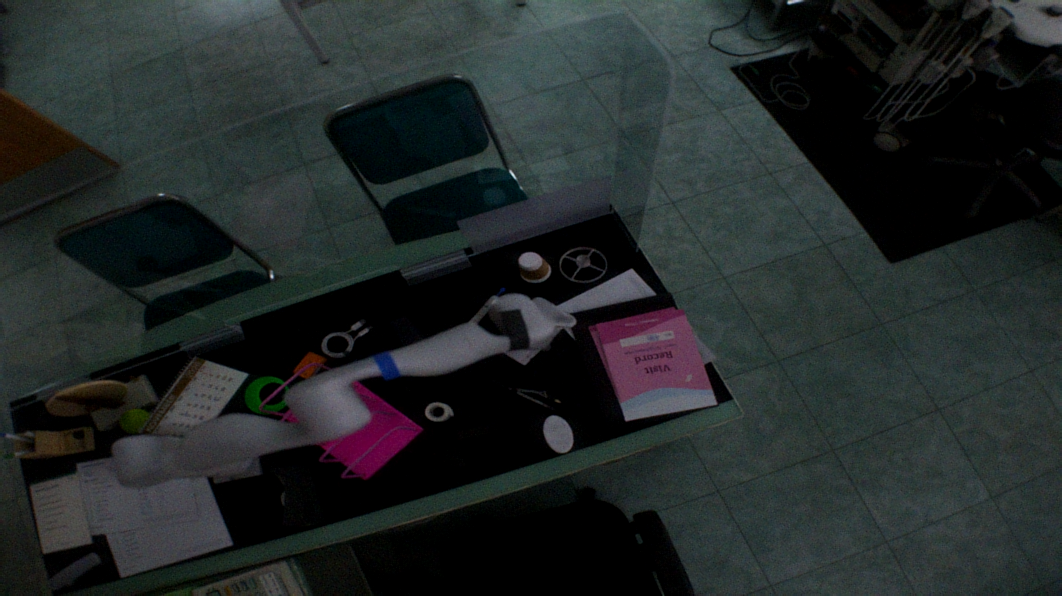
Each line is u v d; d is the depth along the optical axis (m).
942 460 1.794
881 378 1.901
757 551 1.758
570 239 1.343
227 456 0.848
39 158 2.175
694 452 1.877
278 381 1.283
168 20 2.788
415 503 1.186
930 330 1.939
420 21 2.595
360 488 1.197
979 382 1.865
